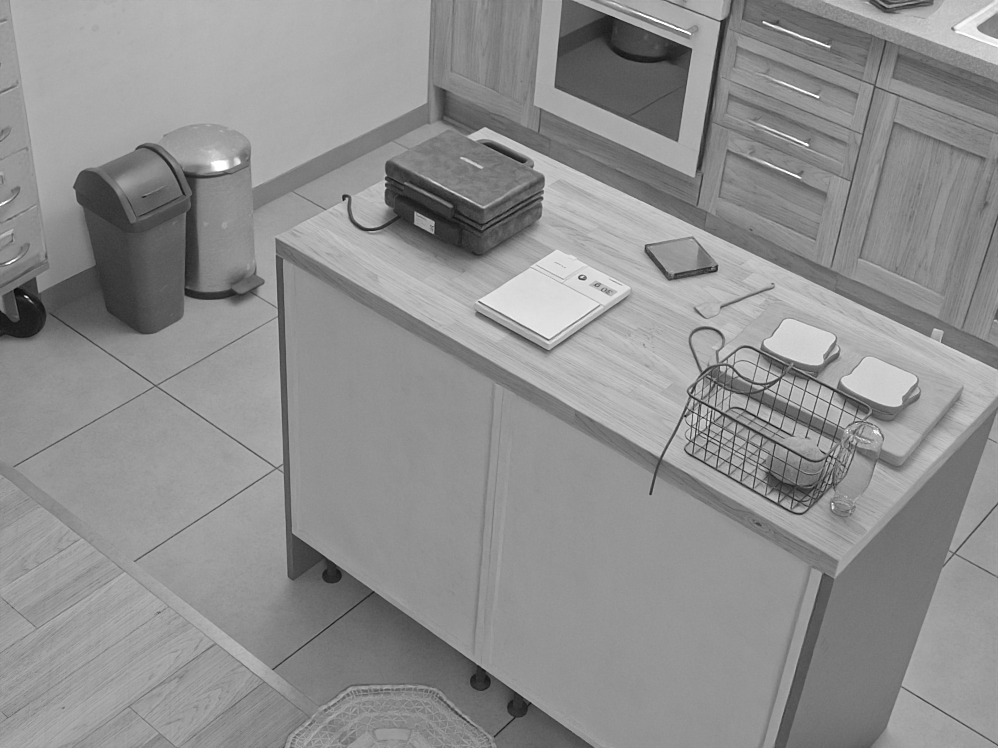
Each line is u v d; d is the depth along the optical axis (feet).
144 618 10.424
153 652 10.188
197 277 13.298
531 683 9.382
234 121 13.919
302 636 10.377
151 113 13.065
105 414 12.128
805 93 12.686
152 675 10.031
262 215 14.598
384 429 9.205
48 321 13.055
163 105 13.133
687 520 7.729
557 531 8.504
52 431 11.917
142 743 9.591
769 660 7.792
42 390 12.311
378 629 10.467
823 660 7.731
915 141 12.384
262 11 13.564
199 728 9.709
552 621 8.931
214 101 13.599
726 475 7.505
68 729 9.644
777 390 7.728
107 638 10.263
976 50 11.620
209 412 12.212
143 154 12.400
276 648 10.278
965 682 10.391
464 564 9.284
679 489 7.653
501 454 8.464
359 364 9.070
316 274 8.880
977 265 12.489
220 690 9.964
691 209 14.572
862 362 8.068
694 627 8.077
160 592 10.619
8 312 12.642
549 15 14.203
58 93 12.174
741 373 8.070
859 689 8.776
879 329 8.591
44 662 10.066
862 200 12.957
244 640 10.318
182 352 12.817
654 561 8.052
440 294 8.617
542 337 8.236
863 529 7.260
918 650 10.601
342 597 10.686
